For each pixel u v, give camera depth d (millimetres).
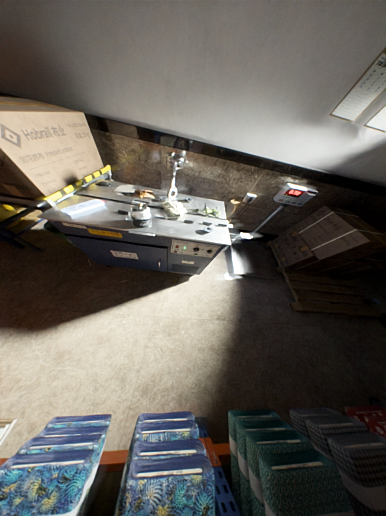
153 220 703
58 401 660
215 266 1442
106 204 721
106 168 957
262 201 1287
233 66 629
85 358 780
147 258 907
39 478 338
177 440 460
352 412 676
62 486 336
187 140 877
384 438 521
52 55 628
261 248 1680
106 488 456
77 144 718
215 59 614
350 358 1059
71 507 323
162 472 365
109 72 663
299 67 621
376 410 713
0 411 612
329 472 397
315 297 1271
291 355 995
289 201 1143
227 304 1173
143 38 578
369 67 602
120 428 641
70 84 705
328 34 548
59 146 630
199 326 1011
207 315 1077
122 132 857
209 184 1158
